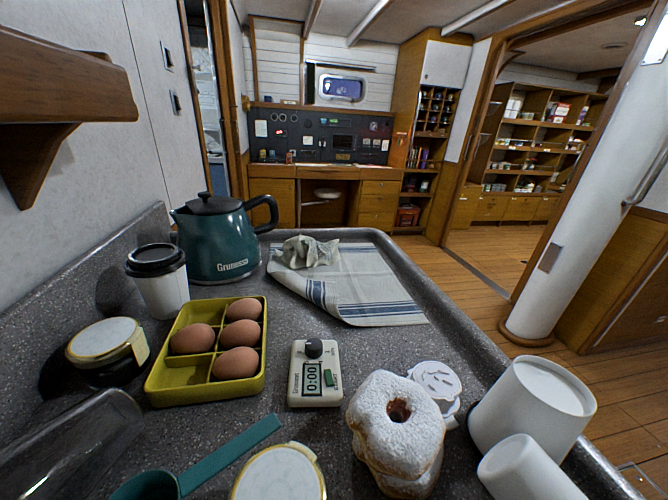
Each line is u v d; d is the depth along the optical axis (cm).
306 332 39.2
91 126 38.4
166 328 38.1
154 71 59.8
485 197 341.2
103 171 40.9
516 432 21.1
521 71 304.7
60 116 18.9
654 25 115.6
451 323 41.2
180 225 45.7
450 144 264.9
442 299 44.1
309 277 53.1
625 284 132.4
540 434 19.9
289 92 270.0
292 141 278.7
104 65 24.1
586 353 154.3
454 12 186.3
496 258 274.9
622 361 153.2
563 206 160.3
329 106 283.9
